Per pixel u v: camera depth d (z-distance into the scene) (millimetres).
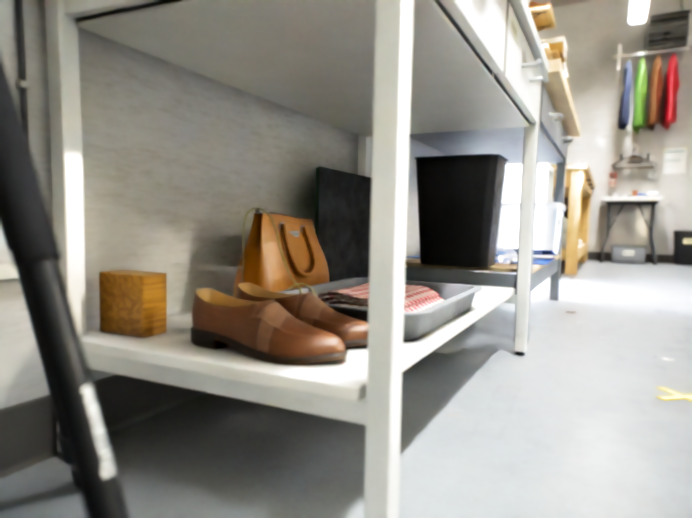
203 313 770
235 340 742
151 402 1040
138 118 979
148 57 993
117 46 932
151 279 833
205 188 1147
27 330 815
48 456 852
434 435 968
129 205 970
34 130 808
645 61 6044
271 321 718
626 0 6093
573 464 867
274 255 1104
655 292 3253
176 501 727
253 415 1048
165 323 865
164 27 805
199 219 1136
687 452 929
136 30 821
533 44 1296
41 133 818
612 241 6299
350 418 612
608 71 6211
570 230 4319
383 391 585
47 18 791
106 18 782
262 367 674
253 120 1287
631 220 6198
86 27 817
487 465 854
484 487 782
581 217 5794
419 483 789
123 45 943
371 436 595
